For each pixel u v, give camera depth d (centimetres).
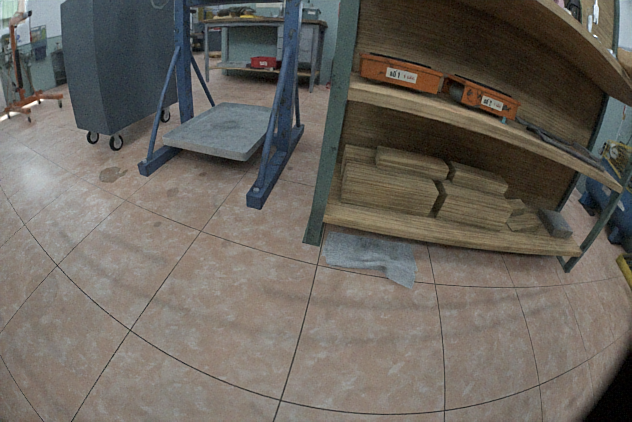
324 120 176.0
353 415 28.8
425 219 64.4
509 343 33.8
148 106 127.6
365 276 62.3
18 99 268.4
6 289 31.2
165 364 35.6
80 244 58.3
